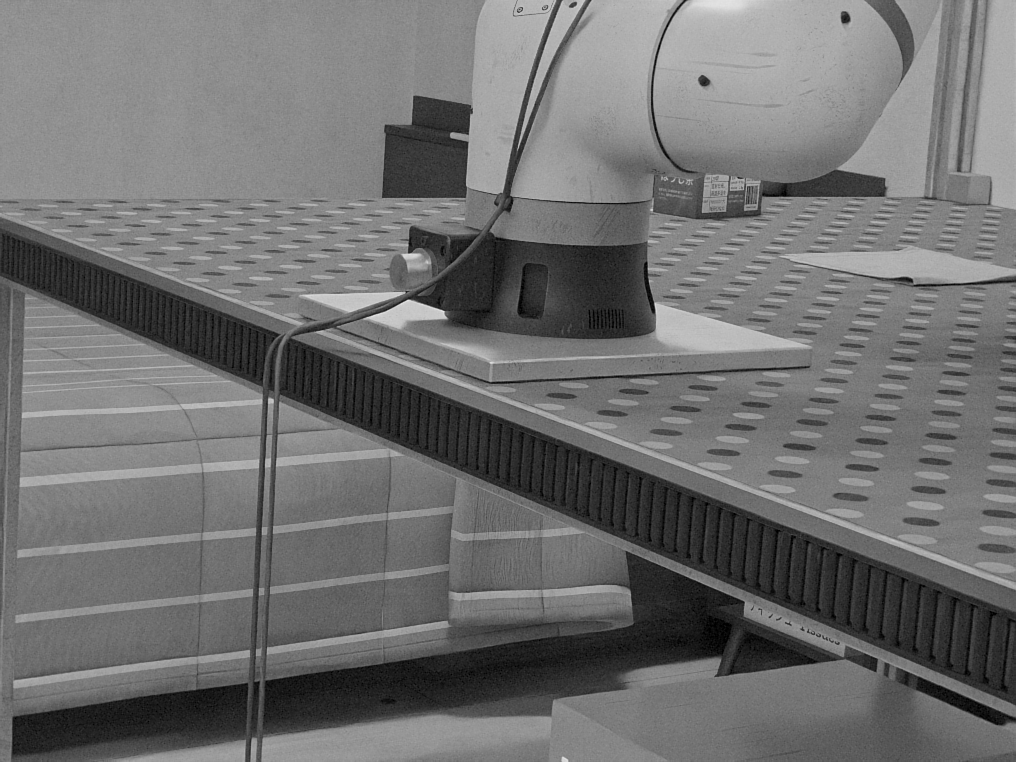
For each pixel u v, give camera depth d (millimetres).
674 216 2649
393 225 2402
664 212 2662
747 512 1302
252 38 4923
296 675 3433
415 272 1695
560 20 1675
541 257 1704
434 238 1702
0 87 4640
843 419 1560
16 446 2404
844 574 1238
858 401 1626
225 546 3327
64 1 4679
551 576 3558
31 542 3162
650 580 3834
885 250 2472
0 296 2365
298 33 4980
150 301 1944
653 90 1632
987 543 1252
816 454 1445
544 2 1692
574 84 1662
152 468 3250
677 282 2136
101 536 3217
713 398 1601
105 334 3854
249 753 1756
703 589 3901
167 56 4824
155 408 3310
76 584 3213
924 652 1190
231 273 2009
